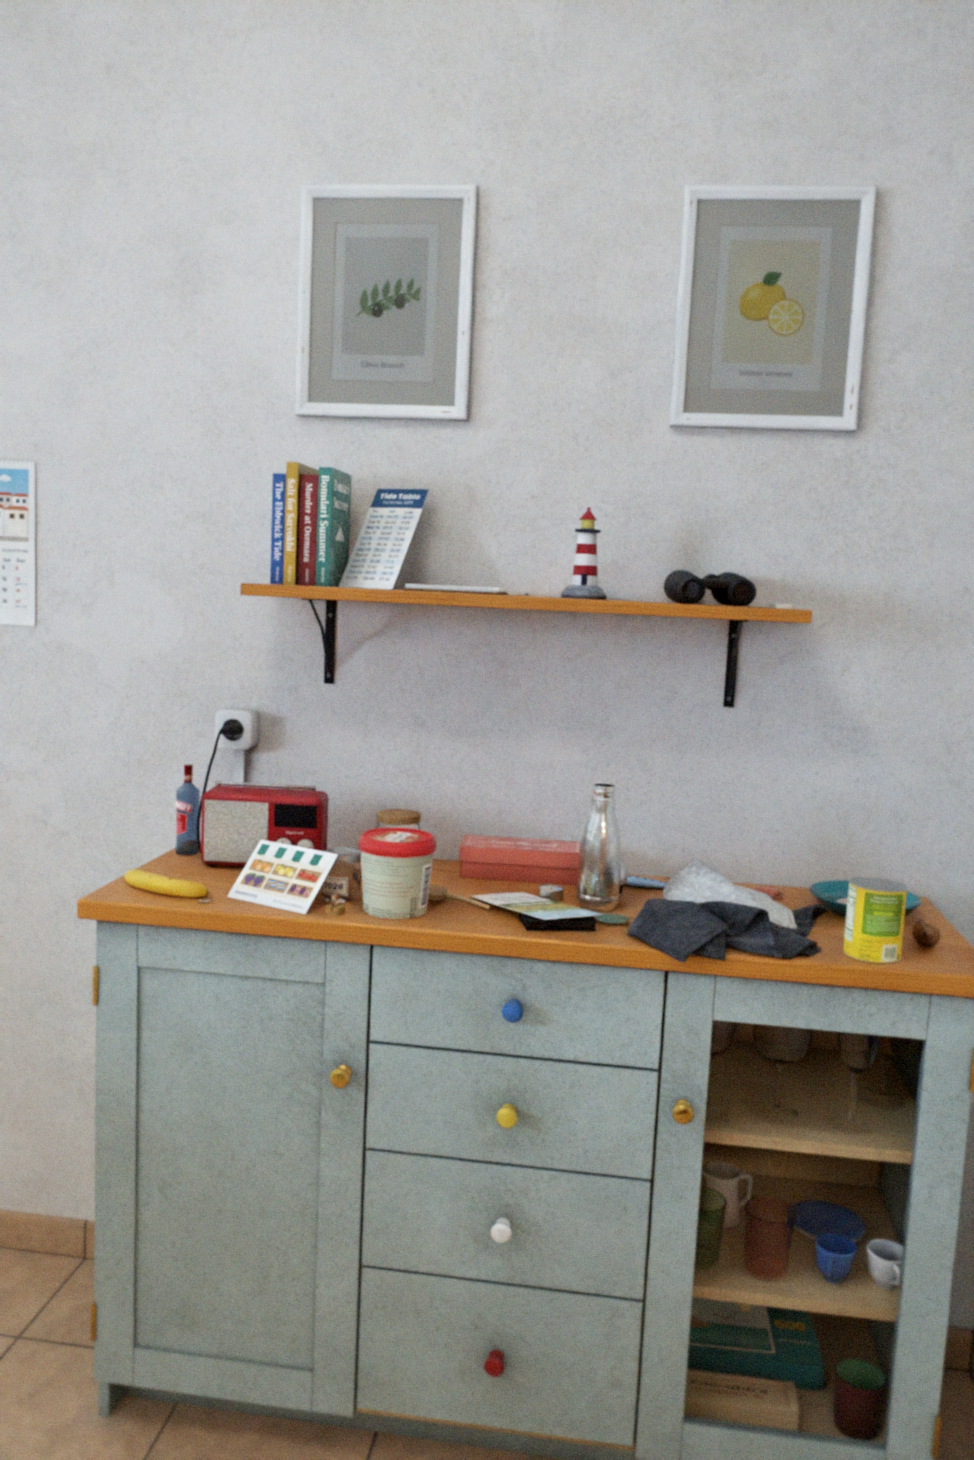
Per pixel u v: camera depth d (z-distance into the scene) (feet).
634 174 6.178
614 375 6.311
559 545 6.456
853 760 6.374
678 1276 5.402
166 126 6.484
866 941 5.125
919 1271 5.244
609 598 6.452
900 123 5.974
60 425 6.766
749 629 6.368
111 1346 5.851
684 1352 5.441
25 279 6.694
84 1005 7.172
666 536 6.371
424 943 5.314
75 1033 7.202
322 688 6.734
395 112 6.308
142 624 6.838
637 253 6.222
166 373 6.645
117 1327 5.834
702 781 6.499
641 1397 5.496
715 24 6.039
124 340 6.656
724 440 6.272
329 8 6.292
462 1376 5.609
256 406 6.597
